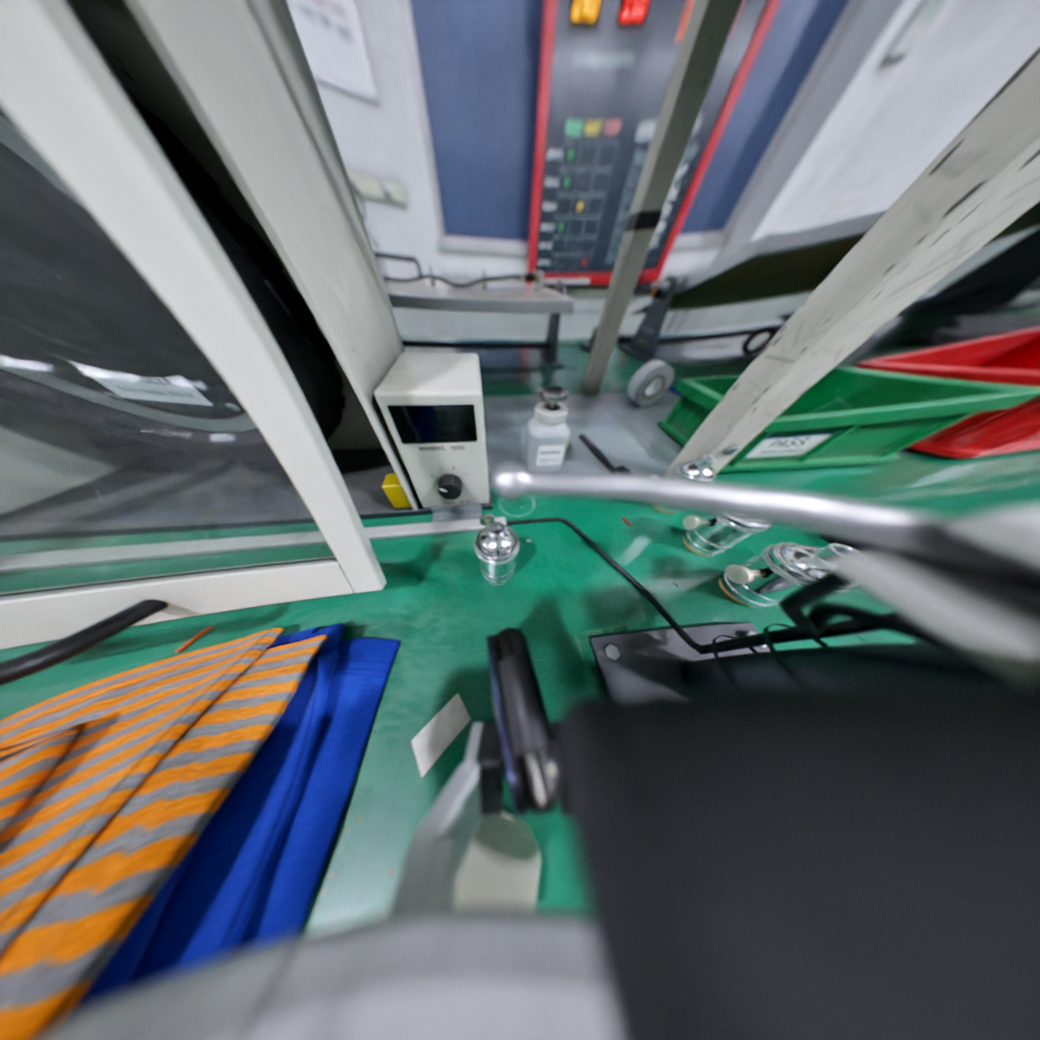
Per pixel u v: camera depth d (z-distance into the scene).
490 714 0.162
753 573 0.194
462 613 0.207
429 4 1.486
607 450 0.406
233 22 0.133
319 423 0.243
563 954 0.053
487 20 1.516
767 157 1.919
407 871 0.067
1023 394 0.310
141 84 0.187
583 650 0.190
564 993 0.051
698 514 0.301
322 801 0.134
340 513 0.145
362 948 0.056
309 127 0.170
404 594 0.218
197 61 0.110
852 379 0.397
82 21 0.180
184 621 0.204
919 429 0.340
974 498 0.327
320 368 0.215
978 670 0.083
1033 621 0.051
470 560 0.245
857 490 0.337
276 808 0.129
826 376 0.419
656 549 0.262
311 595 0.175
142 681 0.170
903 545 0.057
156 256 0.094
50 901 0.113
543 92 1.526
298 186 0.146
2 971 0.107
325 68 1.502
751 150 1.895
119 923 0.105
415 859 0.069
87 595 0.153
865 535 0.058
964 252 0.184
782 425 0.302
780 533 0.283
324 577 0.168
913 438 0.347
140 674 0.174
